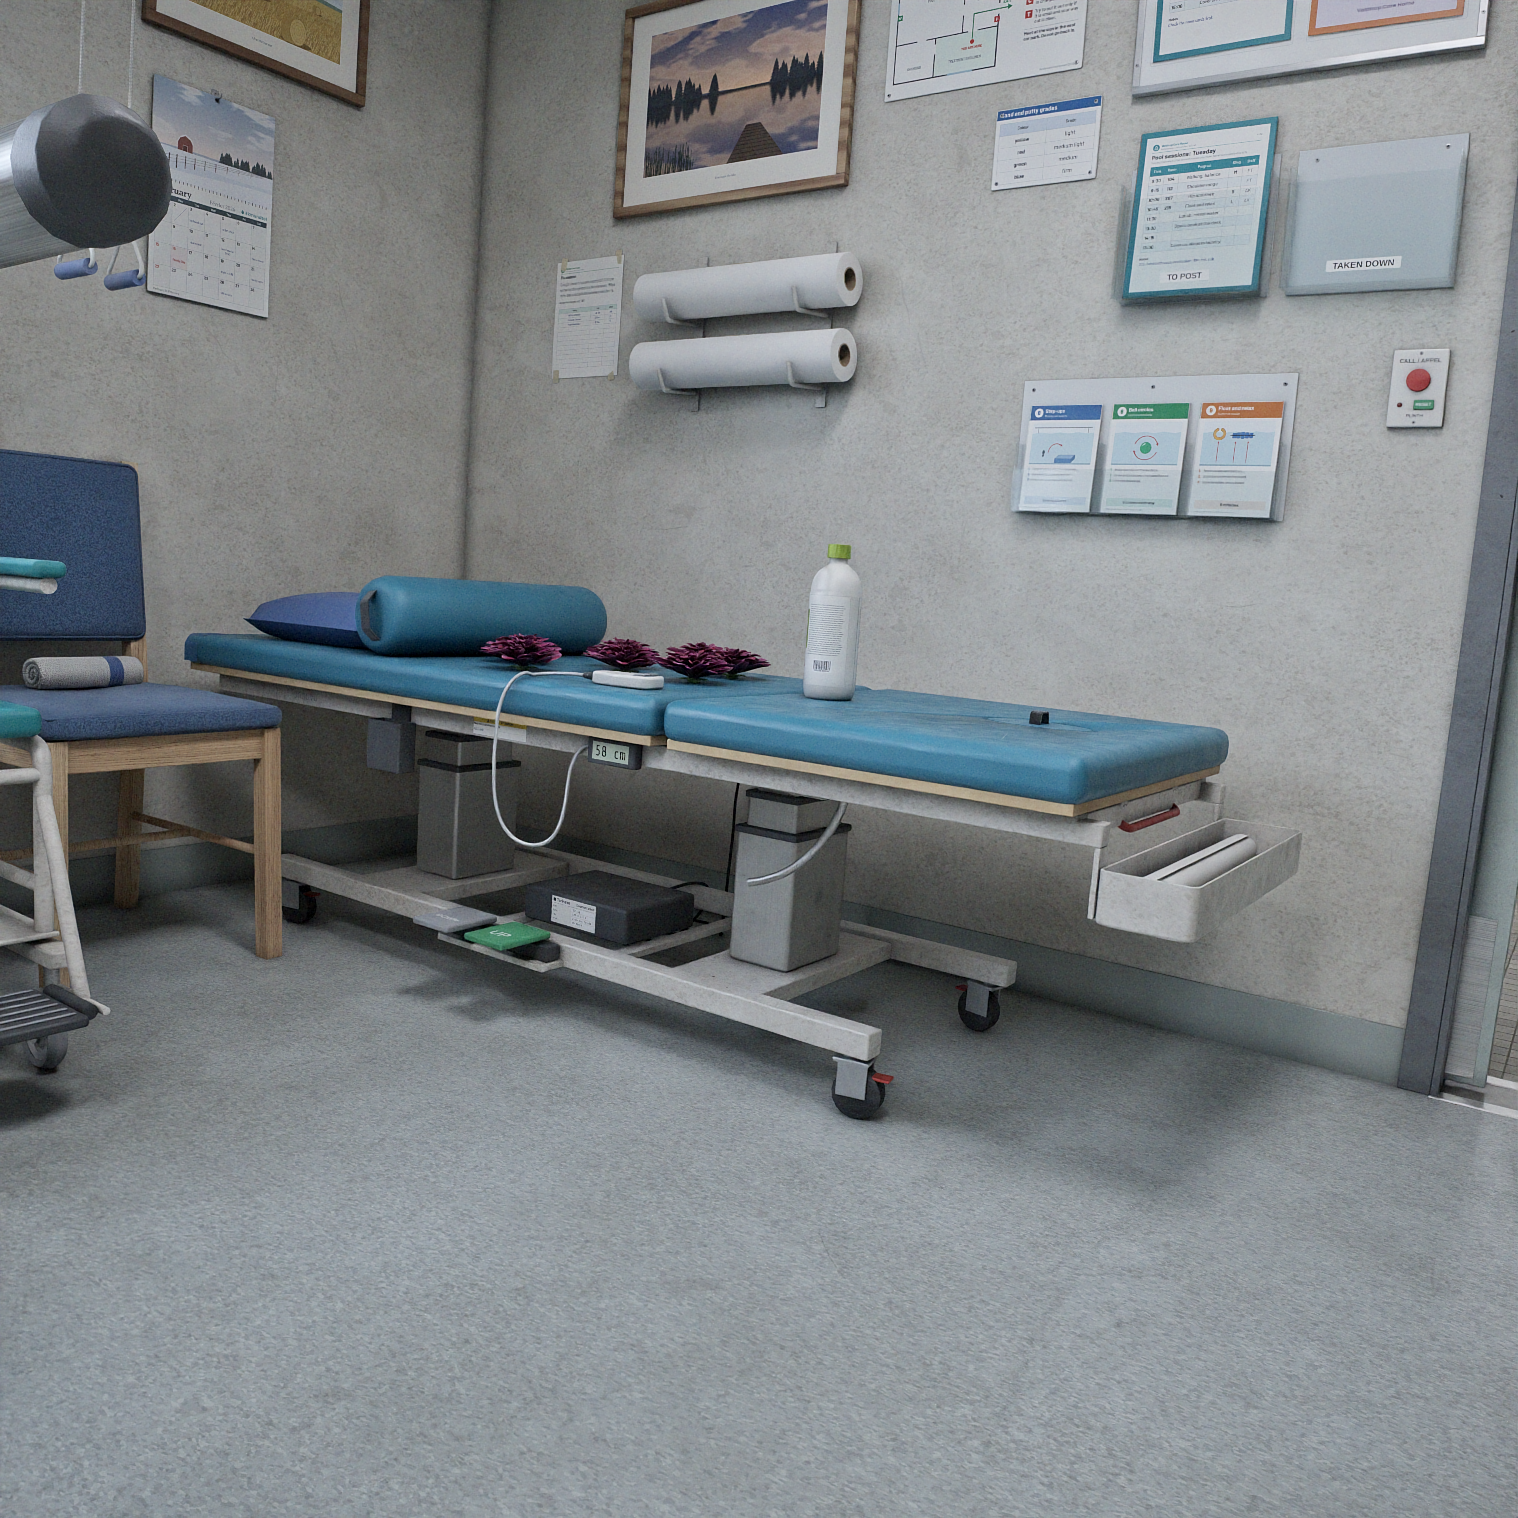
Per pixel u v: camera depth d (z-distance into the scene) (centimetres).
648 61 282.7
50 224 35.9
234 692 280.4
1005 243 237.4
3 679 238.8
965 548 246.7
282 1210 142.8
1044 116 230.7
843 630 199.5
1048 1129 181.1
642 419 291.8
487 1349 120.0
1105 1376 122.3
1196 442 218.2
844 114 253.3
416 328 307.5
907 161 248.0
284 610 253.1
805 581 268.8
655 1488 102.7
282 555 285.7
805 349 250.0
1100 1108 190.1
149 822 250.8
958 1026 223.2
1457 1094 204.7
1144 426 223.3
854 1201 155.5
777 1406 114.6
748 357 258.1
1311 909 213.5
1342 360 204.7
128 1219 137.9
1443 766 200.2
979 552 245.0
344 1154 157.9
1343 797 209.4
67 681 223.5
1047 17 228.9
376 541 306.5
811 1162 165.5
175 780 271.4
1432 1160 177.9
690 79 276.2
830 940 216.2
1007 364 238.9
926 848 256.2
